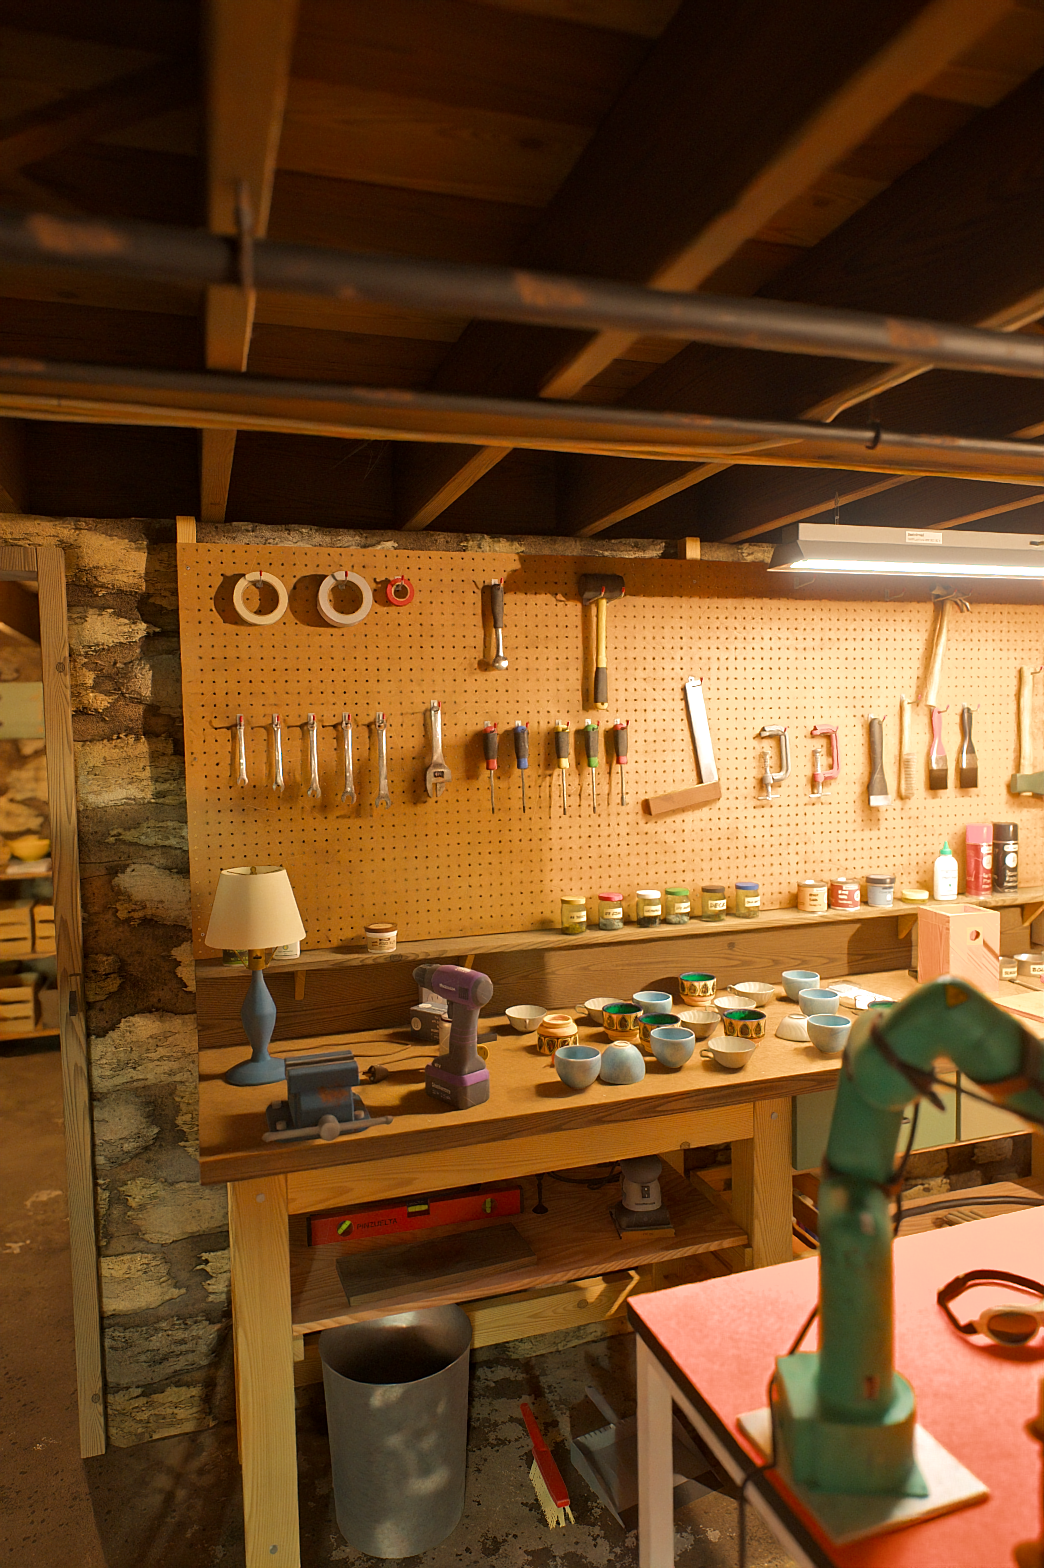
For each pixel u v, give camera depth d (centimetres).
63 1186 349.8
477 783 232.5
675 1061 195.8
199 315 145.5
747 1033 206.9
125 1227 221.2
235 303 107.7
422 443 208.6
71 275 151.5
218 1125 174.0
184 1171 224.3
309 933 222.4
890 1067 103.3
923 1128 206.2
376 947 219.0
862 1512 102.4
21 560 205.2
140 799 216.4
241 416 135.6
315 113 113.4
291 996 222.2
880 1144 116.9
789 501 225.6
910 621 267.6
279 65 69.3
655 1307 140.5
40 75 105.9
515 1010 228.3
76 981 209.9
